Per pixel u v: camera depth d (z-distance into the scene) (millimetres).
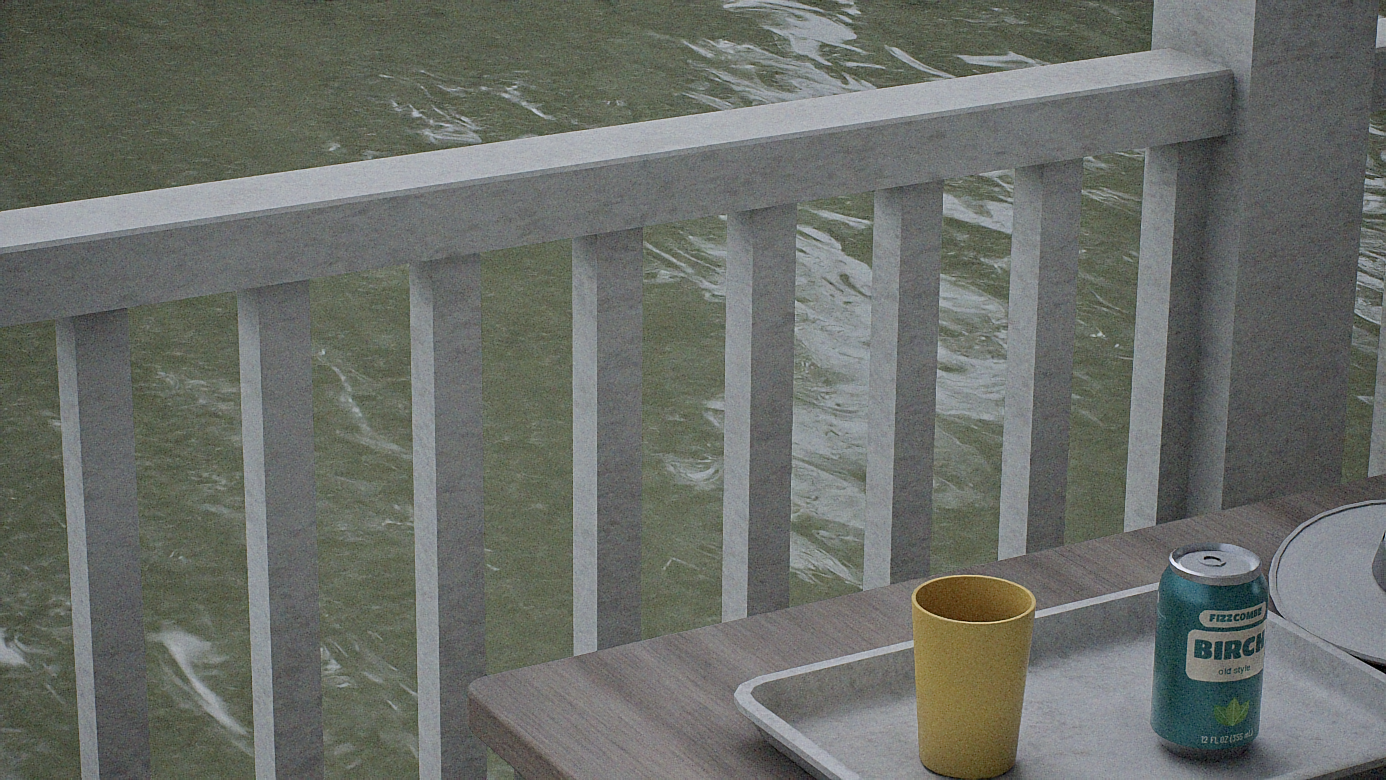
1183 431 2585
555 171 2202
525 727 2036
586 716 2052
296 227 2117
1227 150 2494
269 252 2112
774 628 2182
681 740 2021
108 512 2134
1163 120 2452
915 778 1966
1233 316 2520
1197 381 2572
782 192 2299
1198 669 1965
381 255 2154
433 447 2247
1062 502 2544
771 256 2337
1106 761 1990
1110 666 2120
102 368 2102
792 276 2352
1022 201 2468
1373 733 2031
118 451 2125
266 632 2228
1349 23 2489
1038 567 2284
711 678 2107
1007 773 1973
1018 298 2493
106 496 2130
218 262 2096
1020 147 2392
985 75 2449
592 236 2265
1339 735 2027
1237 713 1976
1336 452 2617
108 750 2187
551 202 2207
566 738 2022
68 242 2041
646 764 1989
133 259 2066
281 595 2218
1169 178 2512
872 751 2000
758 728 2009
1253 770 1981
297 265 2125
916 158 2348
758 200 2291
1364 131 2530
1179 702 1978
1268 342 2545
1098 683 2096
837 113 2342
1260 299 2527
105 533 2138
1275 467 2588
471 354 2237
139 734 2195
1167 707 1986
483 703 2072
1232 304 2519
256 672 2258
